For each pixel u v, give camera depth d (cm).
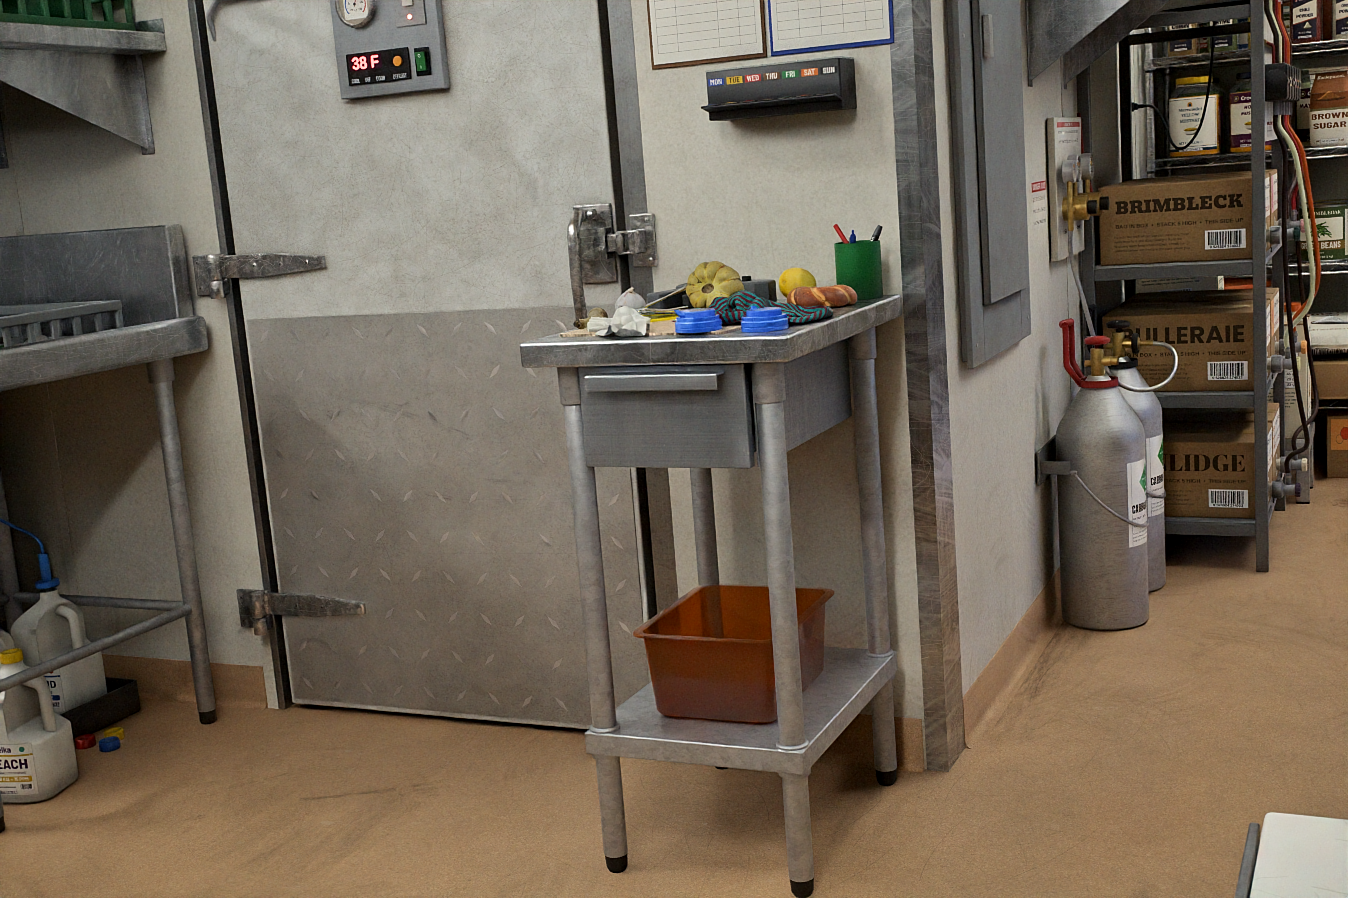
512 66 299.7
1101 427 357.0
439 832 280.8
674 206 291.2
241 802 302.4
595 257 295.5
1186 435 419.0
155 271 337.6
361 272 323.6
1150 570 391.5
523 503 317.7
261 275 333.1
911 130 269.6
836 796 282.8
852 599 291.5
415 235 316.3
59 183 353.4
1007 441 334.0
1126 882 241.8
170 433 337.9
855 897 243.7
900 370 279.0
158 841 286.9
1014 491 340.4
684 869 258.1
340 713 349.9
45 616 349.1
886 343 279.1
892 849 259.5
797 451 290.4
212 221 337.3
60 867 279.0
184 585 343.8
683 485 301.8
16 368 293.4
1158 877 242.6
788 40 275.3
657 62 286.3
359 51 310.8
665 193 291.4
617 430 240.3
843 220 278.0
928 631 286.2
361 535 336.7
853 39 270.2
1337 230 490.0
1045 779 283.1
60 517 373.4
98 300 346.0
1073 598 368.0
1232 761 284.7
